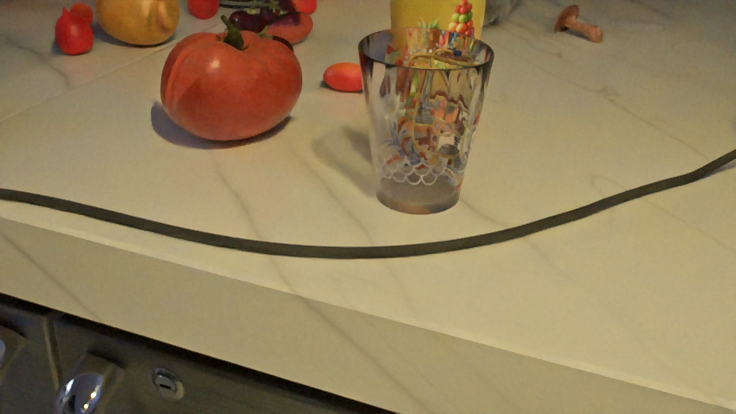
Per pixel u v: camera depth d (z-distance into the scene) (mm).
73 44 860
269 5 916
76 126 706
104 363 628
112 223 559
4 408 721
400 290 494
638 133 716
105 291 559
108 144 674
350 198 598
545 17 1048
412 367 481
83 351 644
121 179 618
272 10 937
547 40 958
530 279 507
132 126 708
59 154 655
